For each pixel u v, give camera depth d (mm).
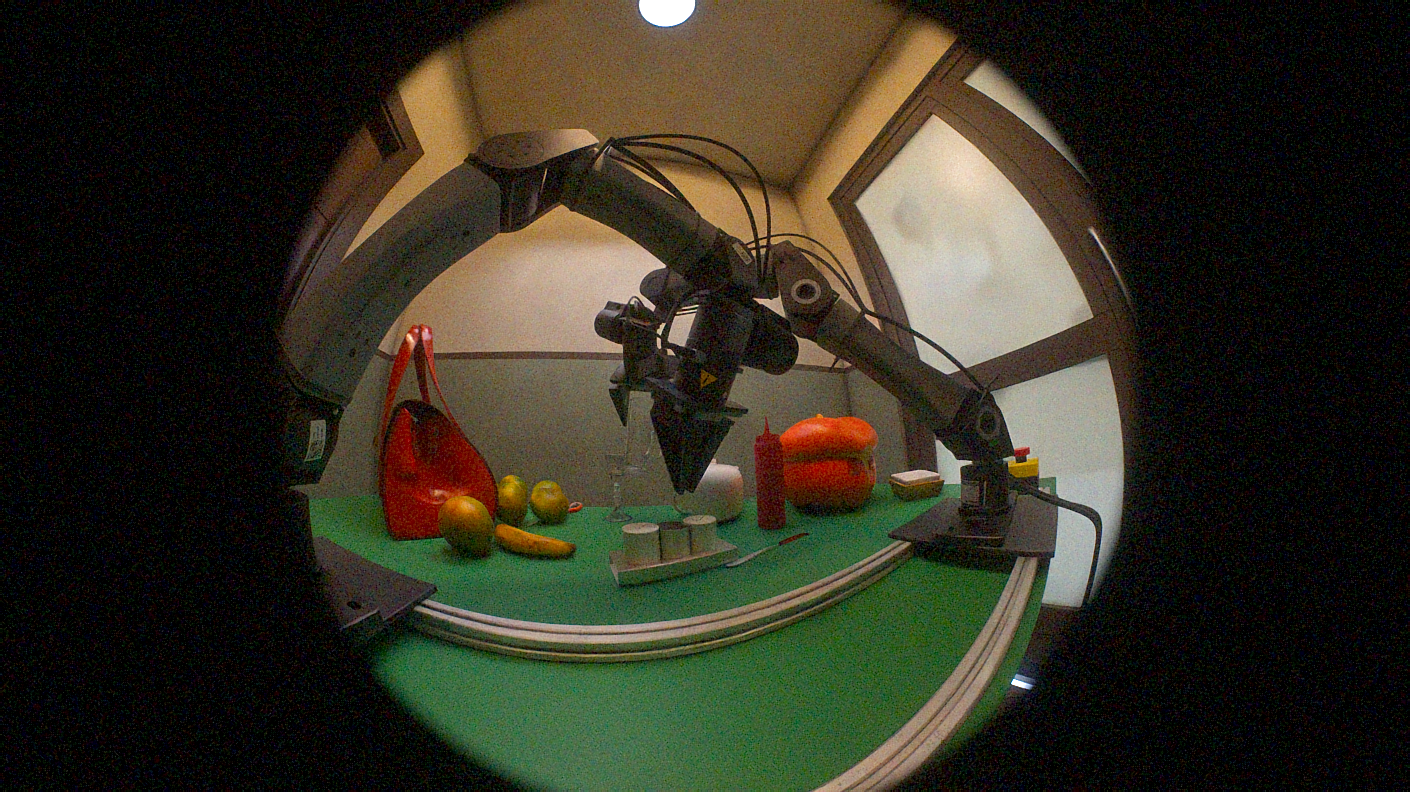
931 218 621
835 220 1114
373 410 496
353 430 378
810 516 442
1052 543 59
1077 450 198
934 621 88
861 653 89
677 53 558
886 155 701
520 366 778
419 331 282
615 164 182
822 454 433
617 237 1013
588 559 266
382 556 99
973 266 508
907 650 75
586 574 224
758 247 254
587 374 841
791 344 283
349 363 58
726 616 139
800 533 354
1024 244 303
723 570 252
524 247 882
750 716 60
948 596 105
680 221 218
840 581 162
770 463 419
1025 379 371
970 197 430
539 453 732
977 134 270
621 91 744
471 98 423
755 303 276
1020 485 146
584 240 967
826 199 1149
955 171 440
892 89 456
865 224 958
